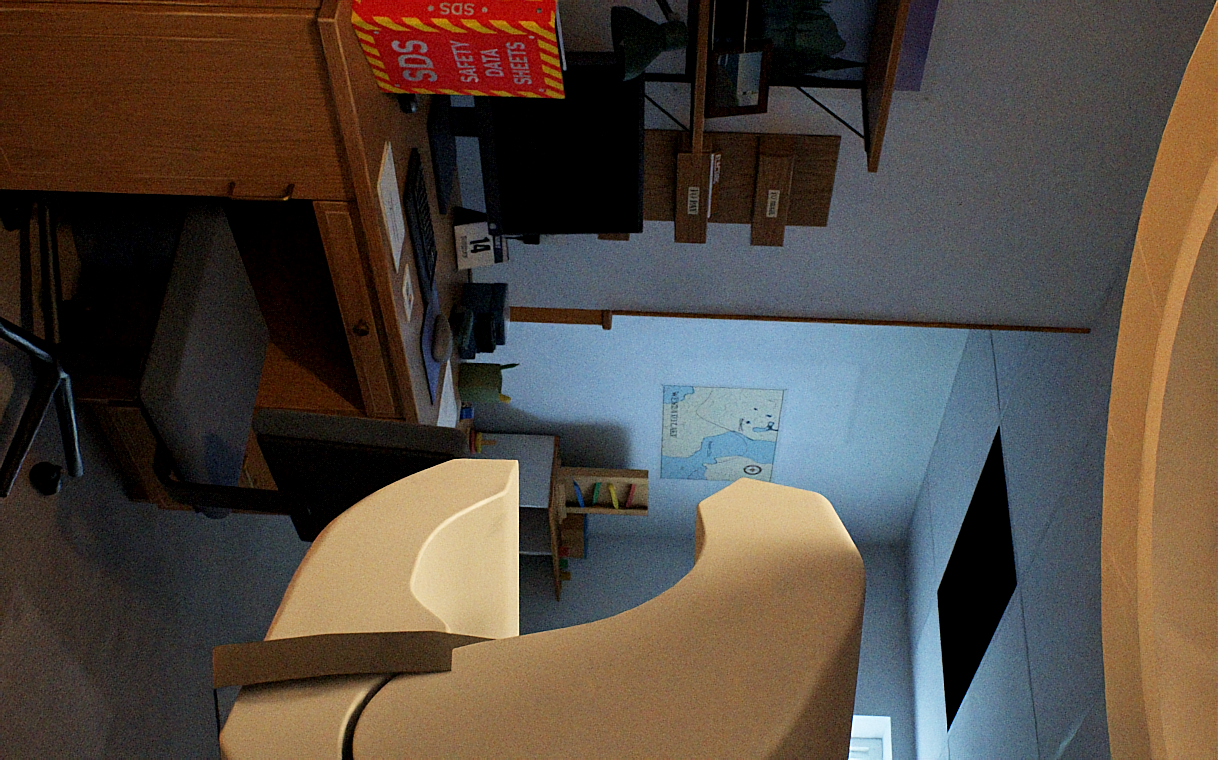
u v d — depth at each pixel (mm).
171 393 2409
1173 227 226
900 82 3100
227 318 2686
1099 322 3683
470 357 3510
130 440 3140
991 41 2997
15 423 2779
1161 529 232
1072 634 3805
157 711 3633
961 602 5253
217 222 2607
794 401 5722
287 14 2154
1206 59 214
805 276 3639
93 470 3173
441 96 2989
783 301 3724
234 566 4254
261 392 3057
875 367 5514
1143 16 2921
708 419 5851
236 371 2755
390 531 218
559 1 2972
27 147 2406
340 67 2202
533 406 5843
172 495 2553
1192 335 225
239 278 2750
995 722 4631
